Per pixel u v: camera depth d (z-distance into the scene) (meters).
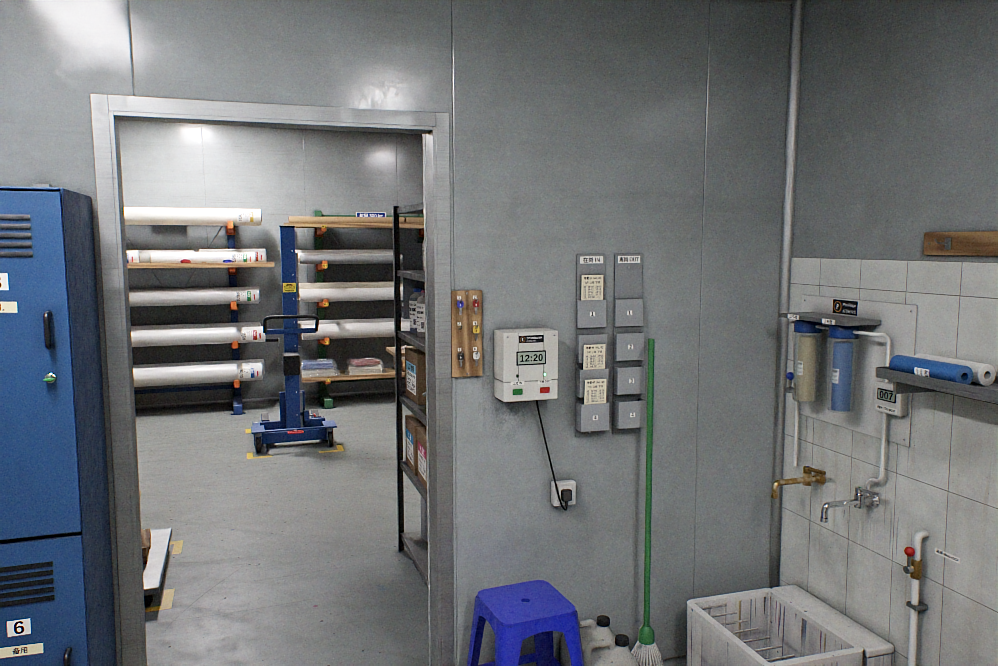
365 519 4.840
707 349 3.086
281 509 5.028
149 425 7.331
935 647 2.558
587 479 2.986
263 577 4.021
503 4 2.696
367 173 8.520
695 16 2.919
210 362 7.994
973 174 2.362
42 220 1.959
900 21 2.596
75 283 2.085
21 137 2.307
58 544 2.047
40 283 1.972
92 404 2.256
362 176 8.507
